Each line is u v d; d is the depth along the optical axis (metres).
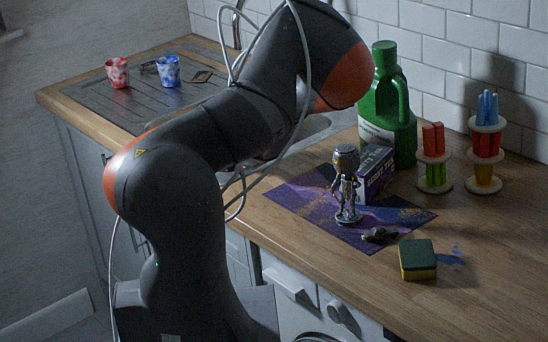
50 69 2.628
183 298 1.455
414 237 1.677
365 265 1.618
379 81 1.832
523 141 1.871
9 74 2.552
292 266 1.706
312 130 2.264
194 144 1.449
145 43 2.801
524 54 1.766
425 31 1.975
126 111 2.405
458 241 1.646
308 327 1.890
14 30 2.489
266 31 1.515
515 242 1.619
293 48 1.485
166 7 2.798
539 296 1.474
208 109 1.444
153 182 1.339
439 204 1.768
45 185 2.775
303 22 1.496
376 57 1.817
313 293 1.795
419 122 2.102
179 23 2.852
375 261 1.625
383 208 1.781
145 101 2.449
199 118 1.440
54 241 2.881
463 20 1.865
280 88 1.456
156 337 1.526
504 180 1.817
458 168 1.885
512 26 1.762
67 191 2.836
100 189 2.640
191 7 2.823
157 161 1.358
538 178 1.806
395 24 2.048
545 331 1.396
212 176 1.380
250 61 1.500
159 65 2.473
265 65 1.467
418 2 1.956
